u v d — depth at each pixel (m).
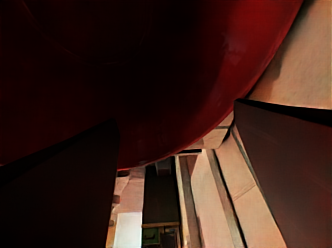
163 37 0.173
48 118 0.178
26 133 0.161
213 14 0.106
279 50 0.215
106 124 0.070
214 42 0.111
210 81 0.120
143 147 0.170
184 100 0.150
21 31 0.166
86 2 0.160
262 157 0.054
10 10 0.154
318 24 0.161
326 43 0.154
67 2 0.159
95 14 0.168
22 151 0.153
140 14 0.171
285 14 0.062
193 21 0.129
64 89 0.197
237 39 0.091
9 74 0.161
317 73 0.165
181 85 0.156
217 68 0.112
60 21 0.172
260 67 0.079
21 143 0.155
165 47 0.174
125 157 0.172
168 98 0.170
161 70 0.183
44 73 0.186
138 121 0.189
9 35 0.160
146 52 0.195
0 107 0.153
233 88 0.098
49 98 0.185
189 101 0.143
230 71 0.100
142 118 0.188
